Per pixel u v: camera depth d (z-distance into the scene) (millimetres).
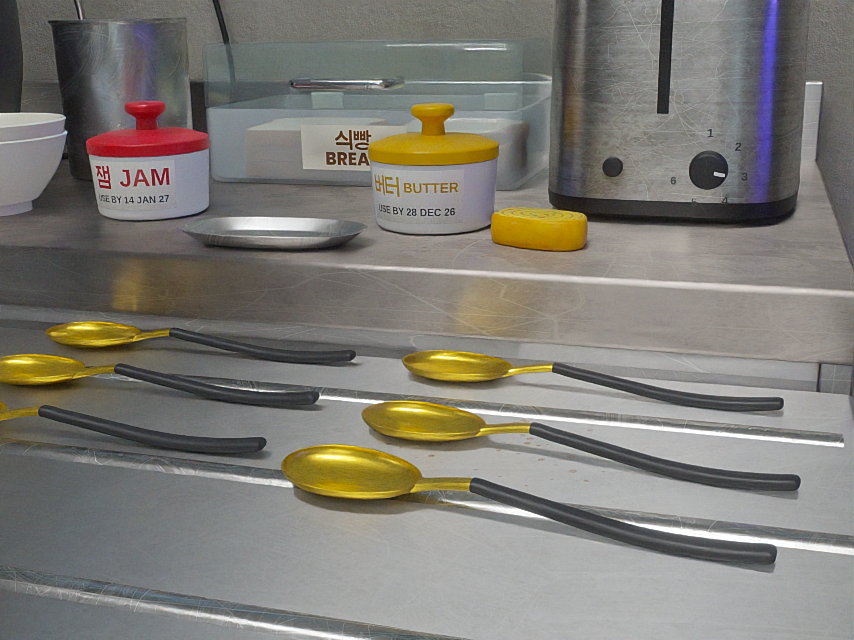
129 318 702
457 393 567
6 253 703
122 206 771
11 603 371
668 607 361
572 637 345
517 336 613
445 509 435
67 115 961
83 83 936
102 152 761
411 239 696
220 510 438
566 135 733
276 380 592
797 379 583
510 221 662
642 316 588
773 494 443
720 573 382
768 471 465
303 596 372
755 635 344
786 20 678
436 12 1113
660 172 710
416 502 442
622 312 590
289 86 866
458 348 638
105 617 362
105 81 931
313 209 809
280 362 623
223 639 348
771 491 446
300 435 514
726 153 694
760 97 684
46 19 1251
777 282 571
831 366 575
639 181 717
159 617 361
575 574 383
